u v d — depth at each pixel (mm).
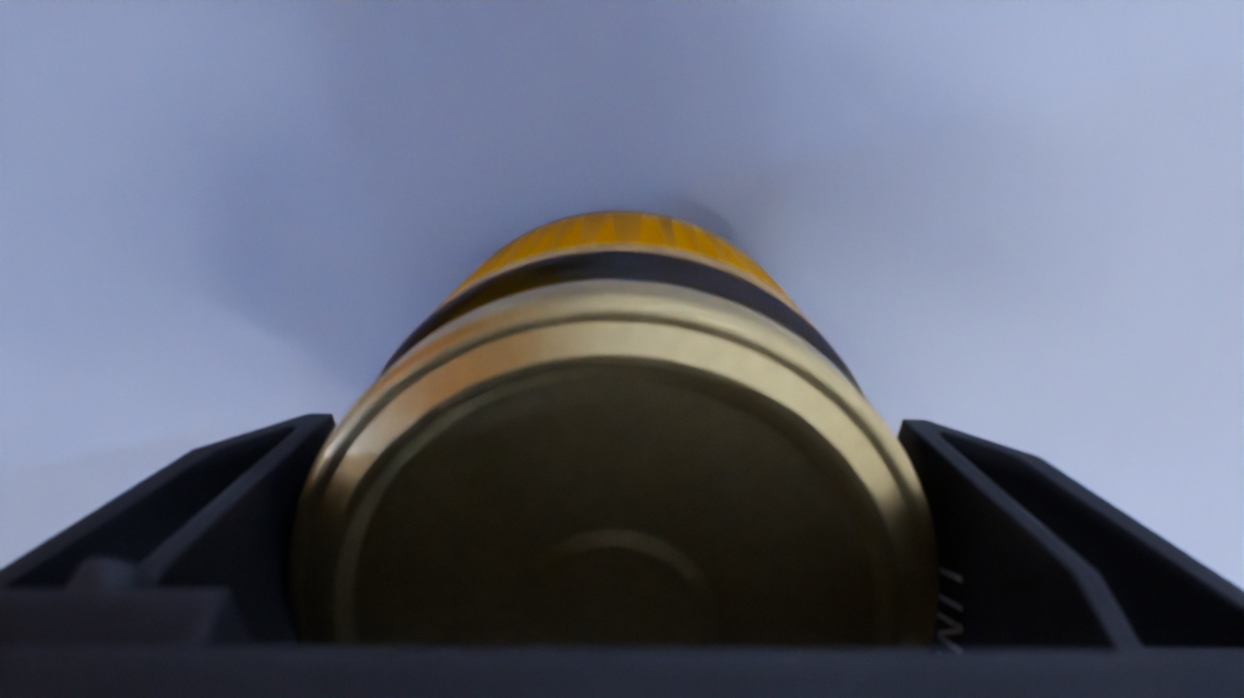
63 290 149
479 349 76
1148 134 140
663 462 79
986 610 79
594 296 76
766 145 140
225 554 73
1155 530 163
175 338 151
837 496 80
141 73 137
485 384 75
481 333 76
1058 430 156
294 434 93
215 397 155
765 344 76
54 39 136
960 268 147
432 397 76
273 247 146
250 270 147
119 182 143
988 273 147
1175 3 133
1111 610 62
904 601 82
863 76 137
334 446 79
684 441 78
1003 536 76
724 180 142
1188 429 156
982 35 135
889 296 148
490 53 136
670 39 135
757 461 78
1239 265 146
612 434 78
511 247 122
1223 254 146
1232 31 134
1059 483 87
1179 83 137
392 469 78
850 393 78
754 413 77
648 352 74
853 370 153
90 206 144
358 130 140
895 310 149
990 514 78
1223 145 140
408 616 84
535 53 136
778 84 137
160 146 141
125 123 140
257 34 135
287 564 87
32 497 162
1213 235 145
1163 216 144
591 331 75
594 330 75
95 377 154
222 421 156
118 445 158
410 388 77
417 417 76
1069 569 65
